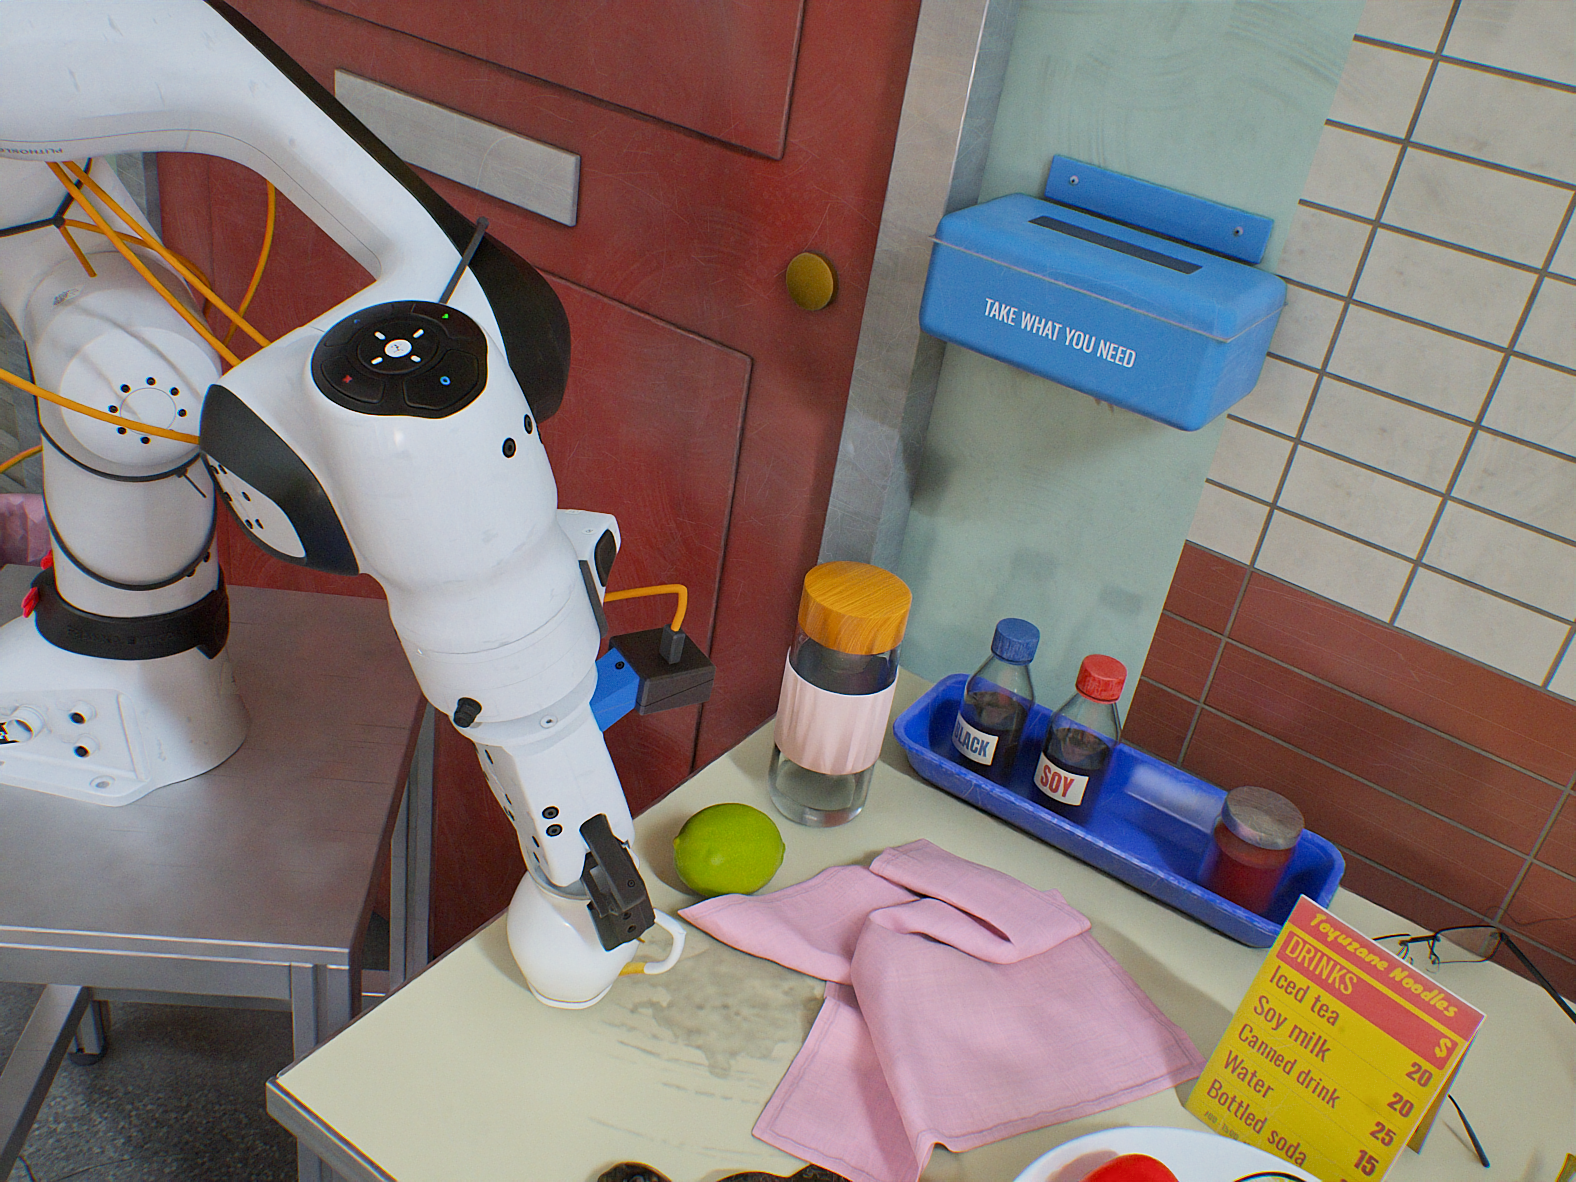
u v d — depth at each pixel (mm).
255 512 639
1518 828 982
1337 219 914
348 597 1338
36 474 1933
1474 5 830
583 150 1207
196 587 1047
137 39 630
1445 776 999
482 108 1257
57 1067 1459
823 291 1104
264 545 656
